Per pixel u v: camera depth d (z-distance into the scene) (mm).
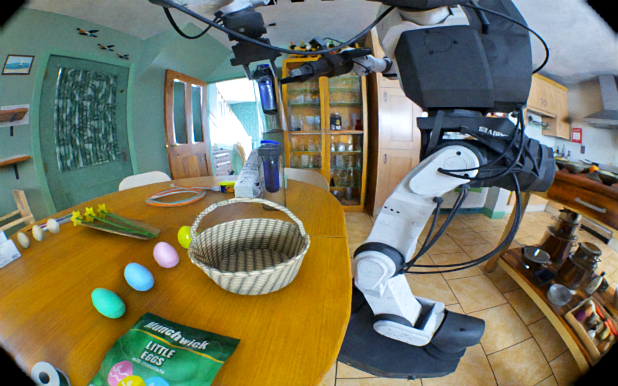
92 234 368
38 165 589
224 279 213
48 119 599
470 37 170
